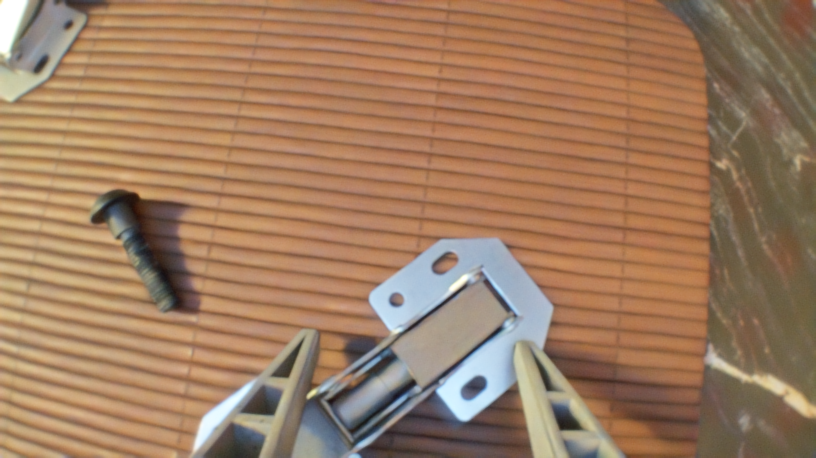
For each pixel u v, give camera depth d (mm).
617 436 168
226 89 193
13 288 178
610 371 173
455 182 186
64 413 170
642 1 201
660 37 197
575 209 184
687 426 168
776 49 202
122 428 169
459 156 187
